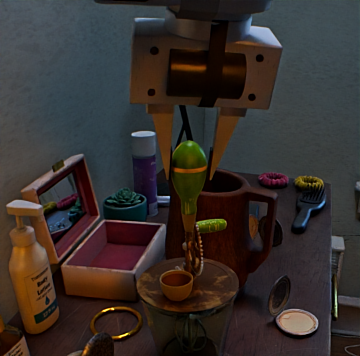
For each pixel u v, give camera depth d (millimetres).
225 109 349
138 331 581
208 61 284
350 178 1651
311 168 1643
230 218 573
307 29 1357
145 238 754
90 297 633
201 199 546
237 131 1584
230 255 597
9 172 542
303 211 930
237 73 297
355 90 1463
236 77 298
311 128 1556
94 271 606
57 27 563
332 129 1551
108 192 886
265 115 1543
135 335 573
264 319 632
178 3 245
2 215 545
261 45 297
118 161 907
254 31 315
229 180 624
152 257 686
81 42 645
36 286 519
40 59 547
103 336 474
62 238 639
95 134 778
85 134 740
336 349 1947
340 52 1393
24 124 552
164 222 866
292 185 1115
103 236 739
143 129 1012
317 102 1501
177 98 314
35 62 537
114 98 823
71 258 624
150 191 853
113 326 584
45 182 564
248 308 651
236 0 250
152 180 844
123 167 940
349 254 1833
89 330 571
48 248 586
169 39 275
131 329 583
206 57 287
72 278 614
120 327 583
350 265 1862
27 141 569
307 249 825
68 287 623
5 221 554
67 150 689
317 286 720
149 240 756
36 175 612
